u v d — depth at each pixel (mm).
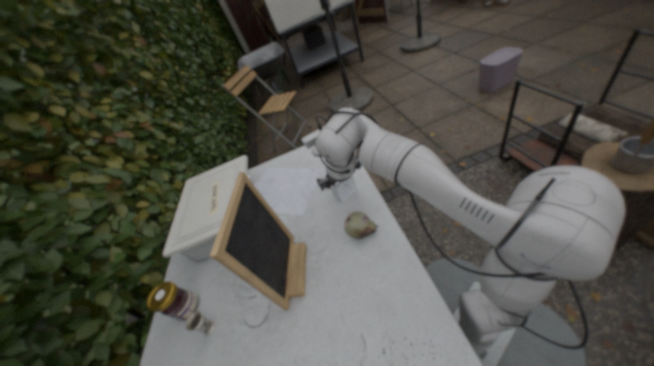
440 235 1339
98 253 729
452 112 2029
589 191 237
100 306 1121
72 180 797
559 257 231
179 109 1566
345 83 2525
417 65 2818
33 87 750
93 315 818
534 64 2117
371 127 386
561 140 1076
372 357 461
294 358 503
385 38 3796
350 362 467
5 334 510
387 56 3290
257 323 579
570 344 689
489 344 622
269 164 1040
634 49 1845
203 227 714
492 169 1522
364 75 3102
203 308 656
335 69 3576
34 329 626
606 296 953
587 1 2565
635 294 931
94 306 854
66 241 667
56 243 651
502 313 526
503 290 382
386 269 568
